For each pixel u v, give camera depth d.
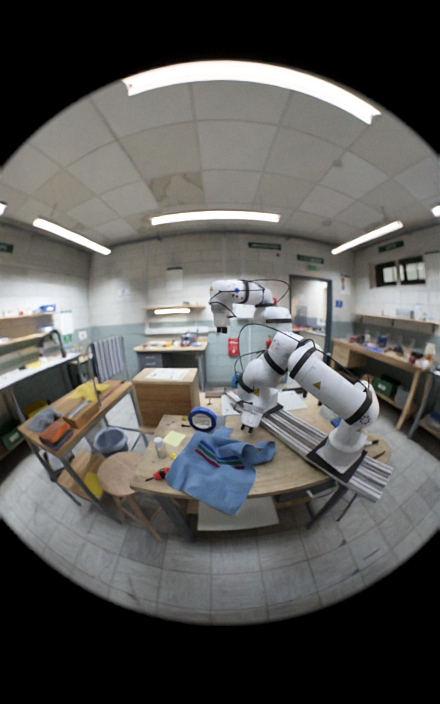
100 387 1.066
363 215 1.329
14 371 0.921
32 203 0.488
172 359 2.915
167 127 0.446
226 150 0.781
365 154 0.398
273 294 2.748
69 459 0.881
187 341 2.450
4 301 0.754
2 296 0.706
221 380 3.017
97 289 2.604
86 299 2.568
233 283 0.486
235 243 2.554
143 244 2.490
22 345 1.130
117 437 1.226
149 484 0.354
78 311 2.366
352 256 2.601
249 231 2.344
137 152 0.635
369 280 2.319
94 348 0.809
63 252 1.711
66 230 1.079
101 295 2.633
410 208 0.673
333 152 0.555
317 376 0.316
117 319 2.739
